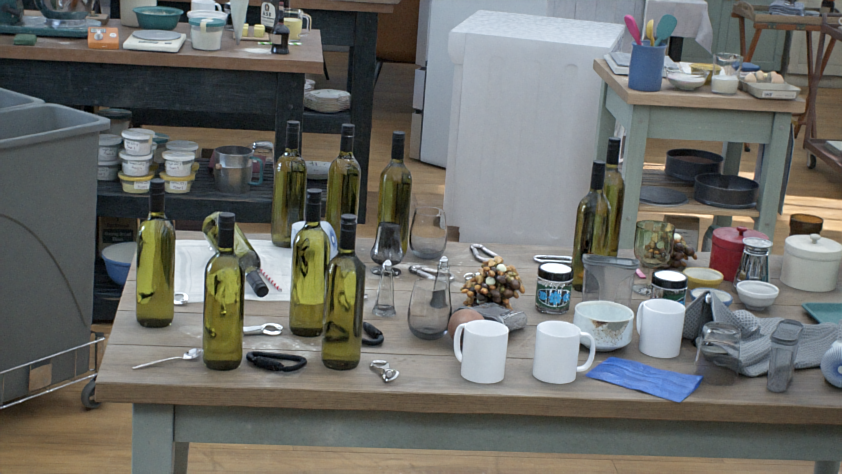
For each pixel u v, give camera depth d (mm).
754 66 5381
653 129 4977
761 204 5078
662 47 4877
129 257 5222
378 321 3028
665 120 4970
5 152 3918
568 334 2823
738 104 4927
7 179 3946
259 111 4877
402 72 9485
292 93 4845
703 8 8053
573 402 2728
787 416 2767
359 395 2695
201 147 7385
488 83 5971
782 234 6607
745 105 4929
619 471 4252
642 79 4902
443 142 7243
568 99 5911
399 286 3238
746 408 2756
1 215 3966
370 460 4215
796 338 2781
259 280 3118
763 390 2815
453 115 6041
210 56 4758
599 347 2921
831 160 7390
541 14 6738
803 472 4324
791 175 7621
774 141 5006
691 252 3465
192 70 4819
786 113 4979
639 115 4946
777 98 4912
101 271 5272
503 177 6063
